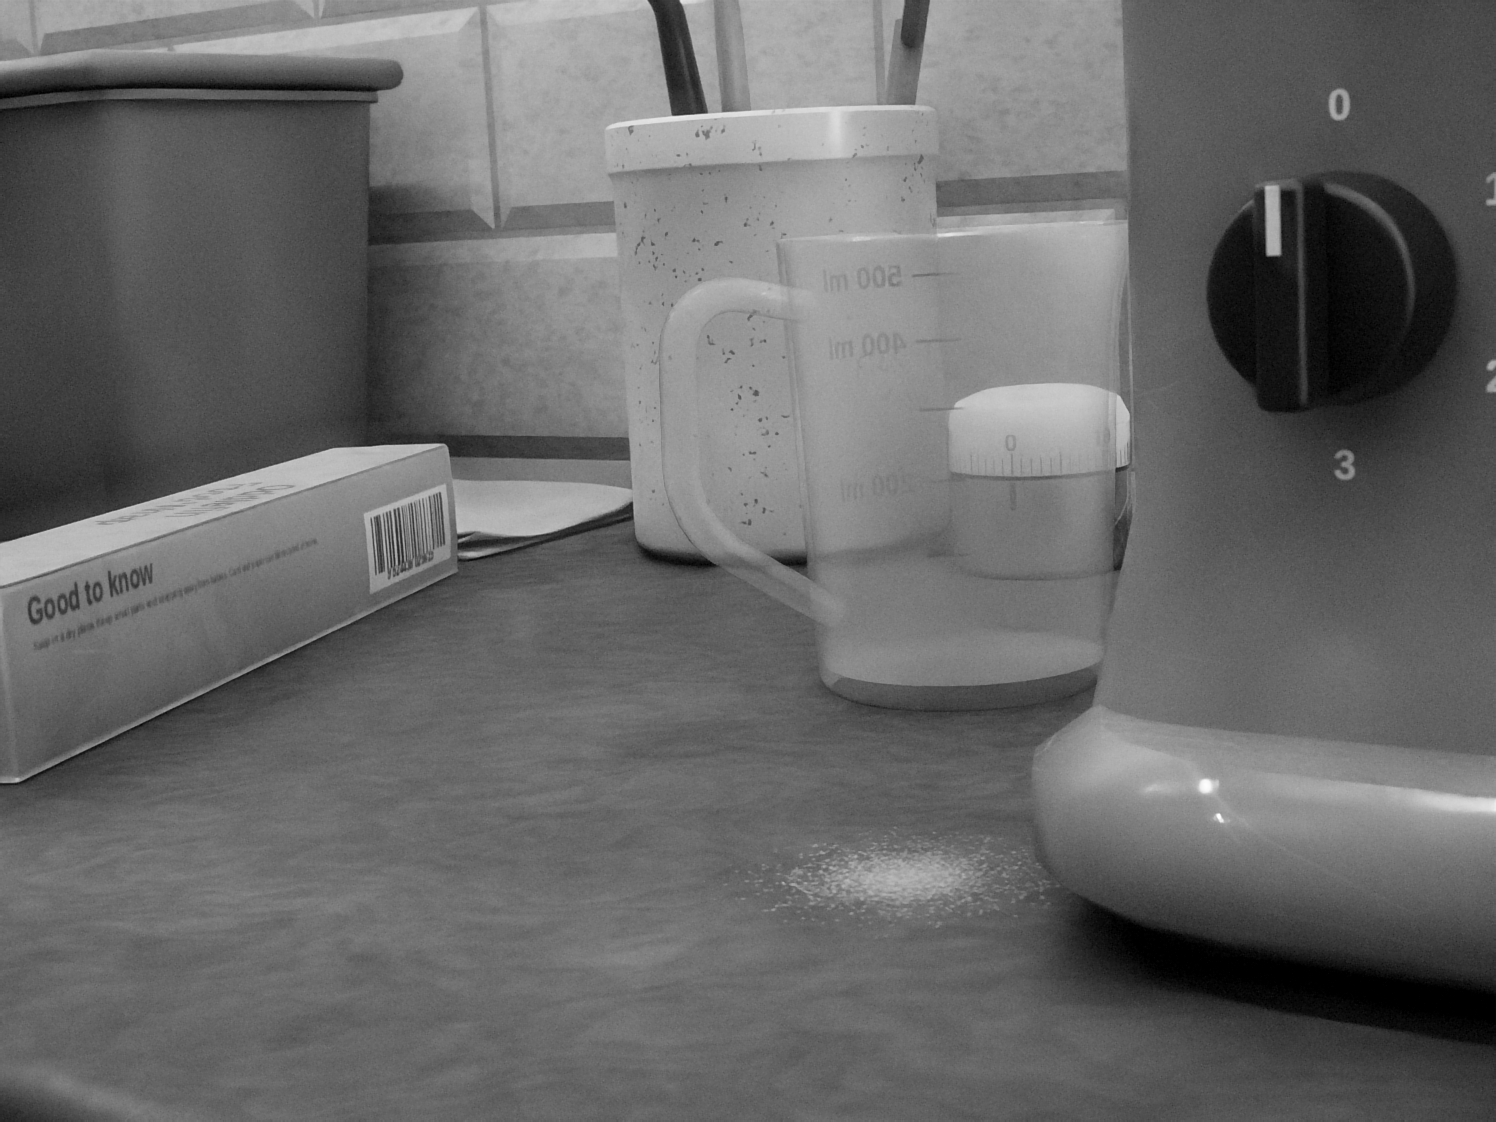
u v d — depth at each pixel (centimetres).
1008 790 49.2
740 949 39.6
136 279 93.3
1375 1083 32.2
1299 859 34.3
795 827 47.2
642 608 74.4
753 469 80.7
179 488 96.0
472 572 84.1
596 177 102.3
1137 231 40.1
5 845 49.2
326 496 72.8
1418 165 36.3
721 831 47.2
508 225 106.0
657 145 80.1
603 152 101.9
